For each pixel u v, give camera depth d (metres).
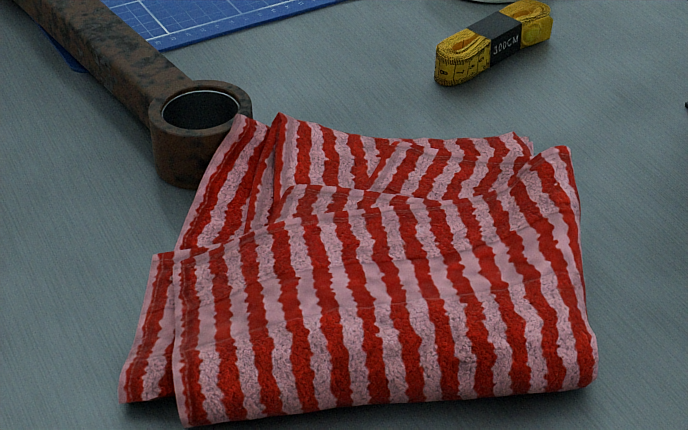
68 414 0.526
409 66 0.775
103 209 0.640
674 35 0.828
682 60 0.802
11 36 0.775
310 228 0.589
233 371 0.515
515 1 0.852
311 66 0.768
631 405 0.550
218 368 0.515
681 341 0.586
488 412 0.541
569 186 0.605
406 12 0.832
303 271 0.561
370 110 0.731
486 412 0.541
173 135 0.639
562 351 0.537
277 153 0.643
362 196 0.624
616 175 0.693
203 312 0.553
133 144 0.689
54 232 0.623
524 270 0.562
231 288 0.562
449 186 0.642
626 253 0.637
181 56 0.768
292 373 0.518
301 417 0.532
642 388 0.559
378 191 0.635
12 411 0.525
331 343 0.523
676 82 0.779
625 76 0.781
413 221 0.598
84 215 0.635
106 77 0.713
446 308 0.539
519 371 0.530
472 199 0.616
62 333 0.565
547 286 0.554
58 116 0.707
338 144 0.664
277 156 0.643
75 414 0.526
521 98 0.752
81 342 0.561
